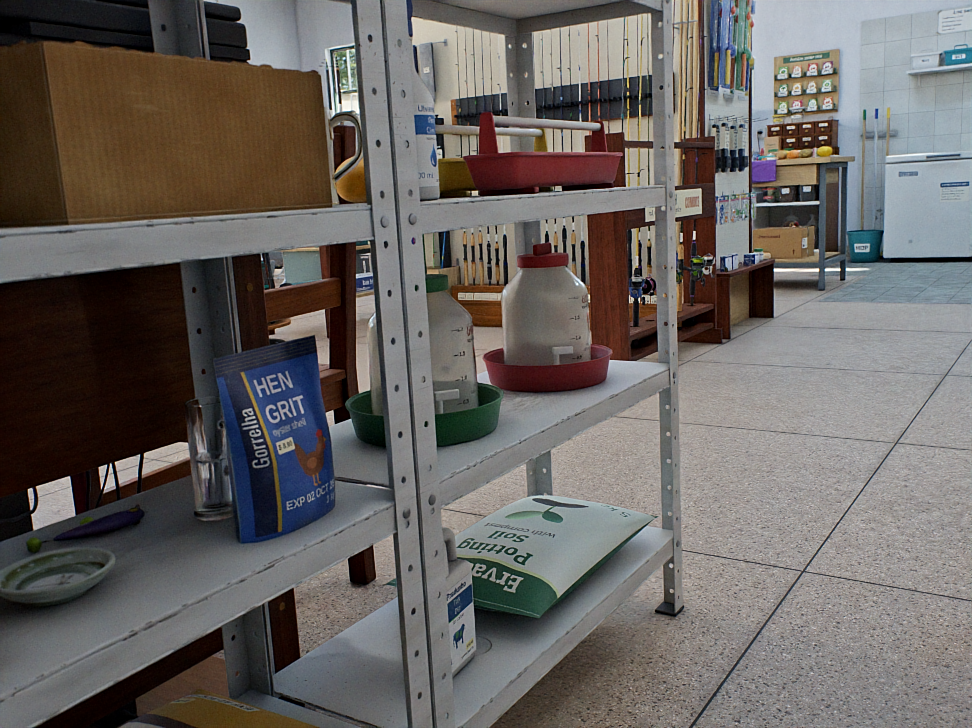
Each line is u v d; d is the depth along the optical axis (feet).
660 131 5.155
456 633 3.985
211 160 2.642
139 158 2.436
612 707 4.611
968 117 25.111
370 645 4.349
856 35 26.270
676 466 5.416
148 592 2.586
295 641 4.649
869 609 5.485
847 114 26.766
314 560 2.904
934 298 17.854
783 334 14.934
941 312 16.218
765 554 6.353
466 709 3.768
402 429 3.226
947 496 7.269
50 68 2.213
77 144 2.282
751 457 8.544
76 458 3.632
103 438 3.727
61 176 2.253
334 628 5.625
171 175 2.526
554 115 16.430
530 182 4.191
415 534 3.323
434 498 3.390
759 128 28.071
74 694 2.234
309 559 2.885
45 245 2.110
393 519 3.227
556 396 4.693
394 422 3.187
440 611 3.479
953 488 7.440
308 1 36.756
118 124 2.378
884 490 7.480
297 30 37.334
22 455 3.449
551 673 4.963
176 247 2.408
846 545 6.431
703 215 13.712
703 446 8.978
